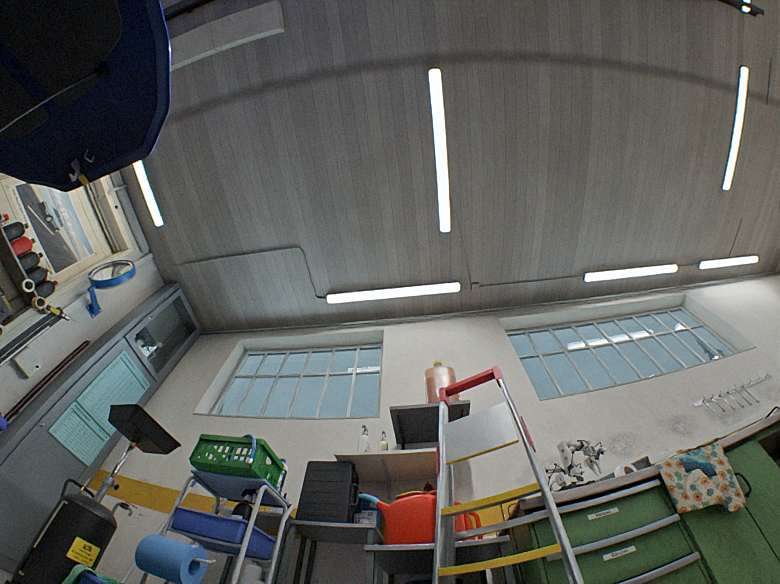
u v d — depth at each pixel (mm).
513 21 1929
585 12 1798
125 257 2718
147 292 3063
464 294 3374
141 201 2792
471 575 1189
